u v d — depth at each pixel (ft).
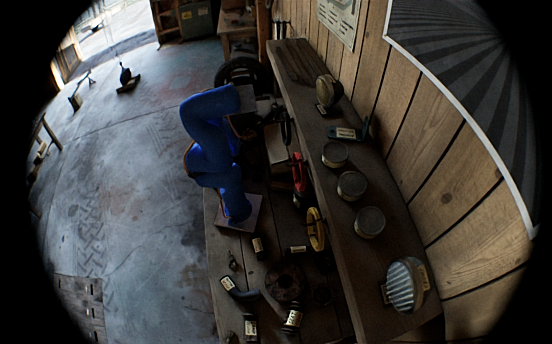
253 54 10.699
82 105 10.671
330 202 2.005
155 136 8.490
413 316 1.391
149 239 6.062
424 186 1.682
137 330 4.391
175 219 6.485
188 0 12.780
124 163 7.719
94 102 10.620
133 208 6.631
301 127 2.518
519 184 0.724
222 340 2.444
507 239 0.813
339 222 1.897
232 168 2.691
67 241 5.610
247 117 4.217
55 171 7.522
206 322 4.835
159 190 7.052
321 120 2.587
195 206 6.755
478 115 0.977
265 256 3.050
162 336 4.432
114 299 4.806
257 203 3.593
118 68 13.047
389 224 1.873
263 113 4.842
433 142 1.486
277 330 2.564
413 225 1.856
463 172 1.213
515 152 0.734
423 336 1.601
